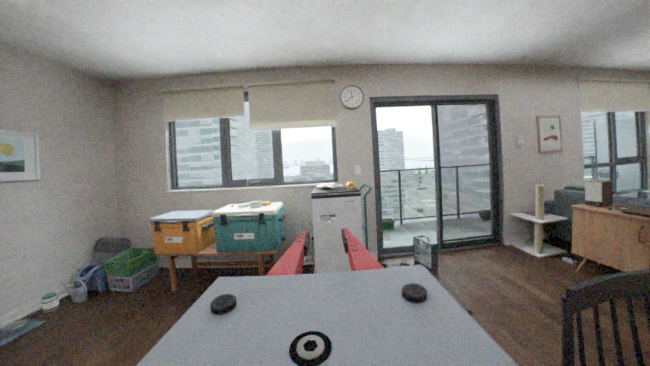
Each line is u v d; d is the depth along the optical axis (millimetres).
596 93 2644
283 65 2464
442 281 1965
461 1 1489
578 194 2063
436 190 2693
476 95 2629
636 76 2689
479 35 1950
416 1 1498
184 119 2480
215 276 2271
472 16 1664
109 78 2313
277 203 2285
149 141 2492
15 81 1467
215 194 2513
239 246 1959
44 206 1654
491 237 2657
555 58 2400
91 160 2167
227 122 2588
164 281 2133
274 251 1966
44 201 1658
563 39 1953
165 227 1937
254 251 1962
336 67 2559
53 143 1770
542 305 1433
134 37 1639
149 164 2491
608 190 1626
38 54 1615
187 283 2111
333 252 1956
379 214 2664
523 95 2625
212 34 1751
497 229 2659
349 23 1747
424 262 2336
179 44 1838
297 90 2533
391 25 1794
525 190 2621
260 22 1658
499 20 1704
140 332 1374
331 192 2004
